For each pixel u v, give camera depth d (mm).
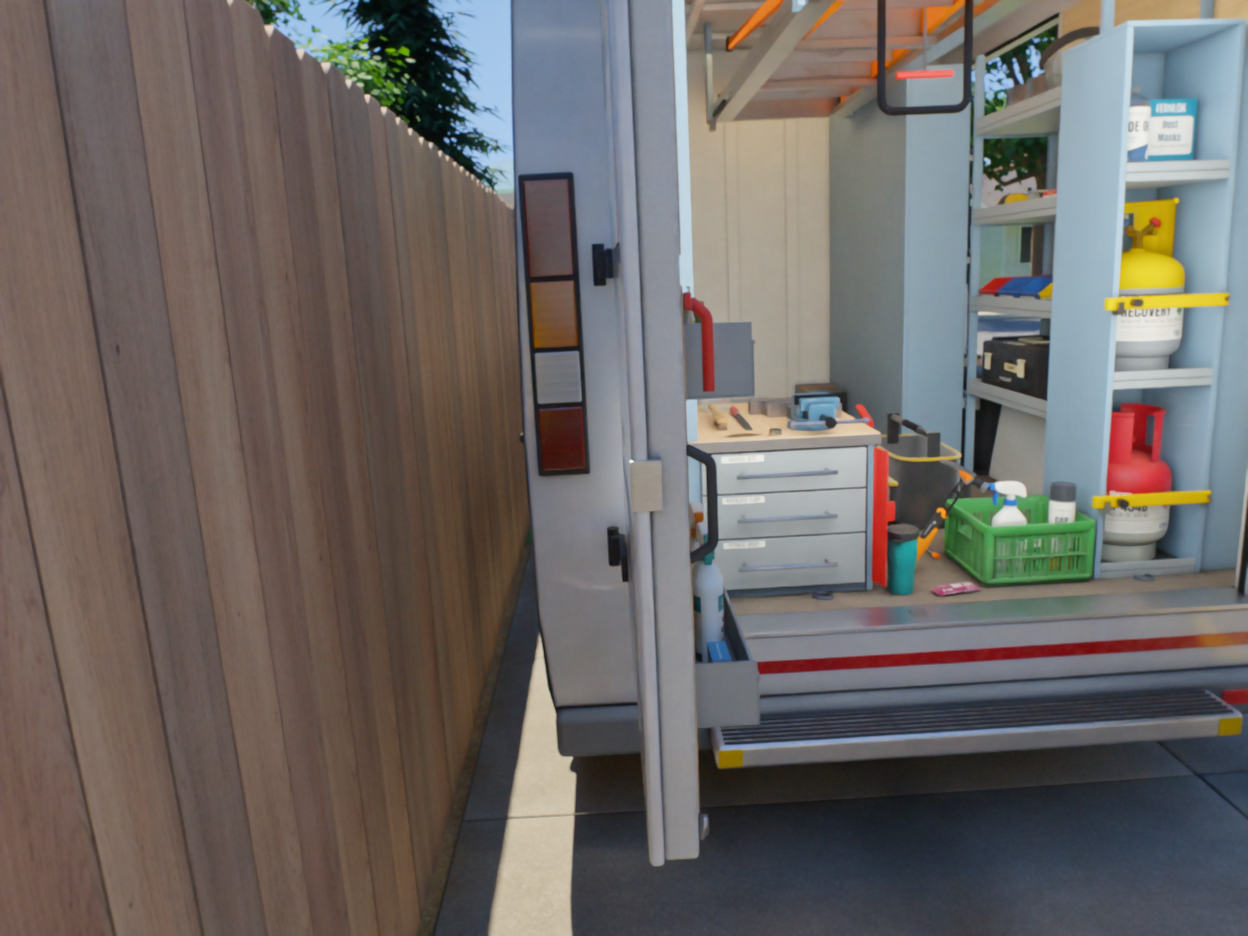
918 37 2669
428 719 2128
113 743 804
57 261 757
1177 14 2547
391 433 1916
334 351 1540
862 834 2213
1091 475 2383
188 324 995
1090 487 2391
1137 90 2201
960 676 2197
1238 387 2307
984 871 2051
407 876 1843
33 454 713
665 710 1273
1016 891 1979
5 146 694
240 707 1078
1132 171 2172
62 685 736
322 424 1453
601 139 1907
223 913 999
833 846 2173
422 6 37094
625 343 1167
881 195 3623
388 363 1920
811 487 2324
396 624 1868
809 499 2331
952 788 2385
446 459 2551
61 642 736
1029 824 2213
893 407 3621
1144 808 2247
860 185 3904
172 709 913
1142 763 2447
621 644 2153
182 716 934
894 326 3553
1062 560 2364
